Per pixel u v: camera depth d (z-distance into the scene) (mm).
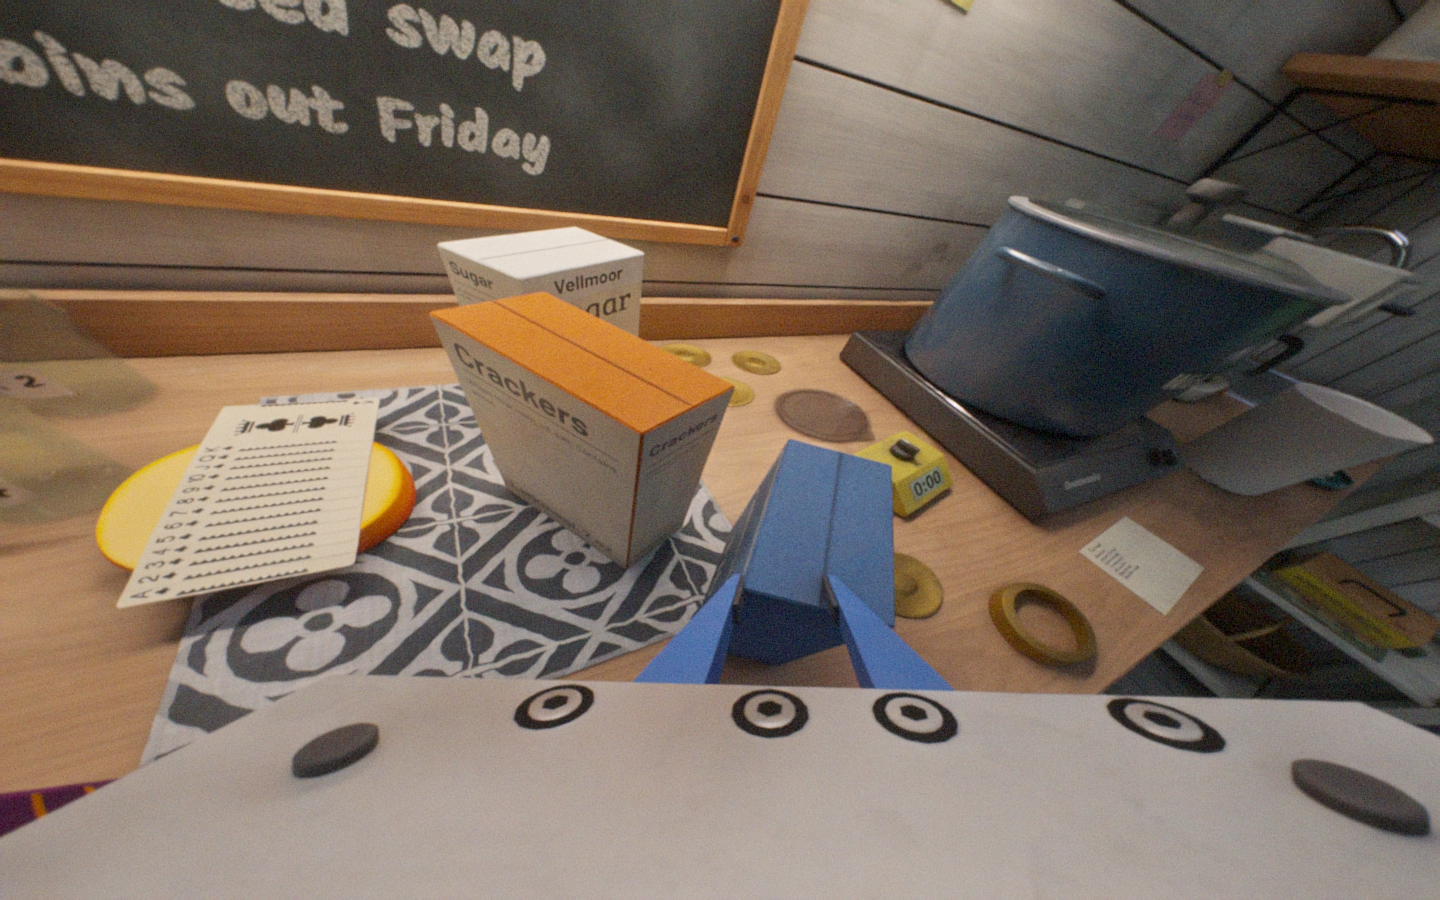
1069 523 436
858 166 461
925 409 497
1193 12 449
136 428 301
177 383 339
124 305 317
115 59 234
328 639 228
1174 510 494
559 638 252
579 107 325
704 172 400
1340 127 730
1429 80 477
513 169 344
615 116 338
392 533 275
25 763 175
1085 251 334
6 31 215
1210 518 496
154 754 183
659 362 192
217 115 264
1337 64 522
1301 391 527
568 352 183
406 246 369
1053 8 395
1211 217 834
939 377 475
